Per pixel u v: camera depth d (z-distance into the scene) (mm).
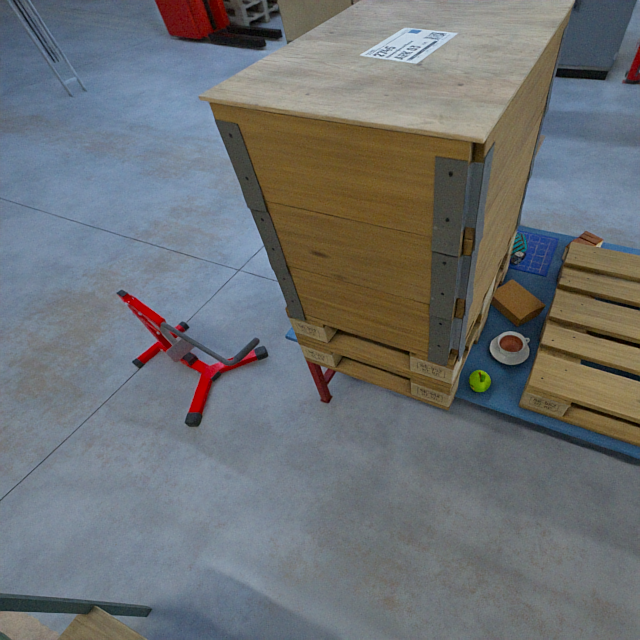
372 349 1291
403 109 683
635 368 1219
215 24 5803
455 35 904
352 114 681
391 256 881
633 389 1174
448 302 916
